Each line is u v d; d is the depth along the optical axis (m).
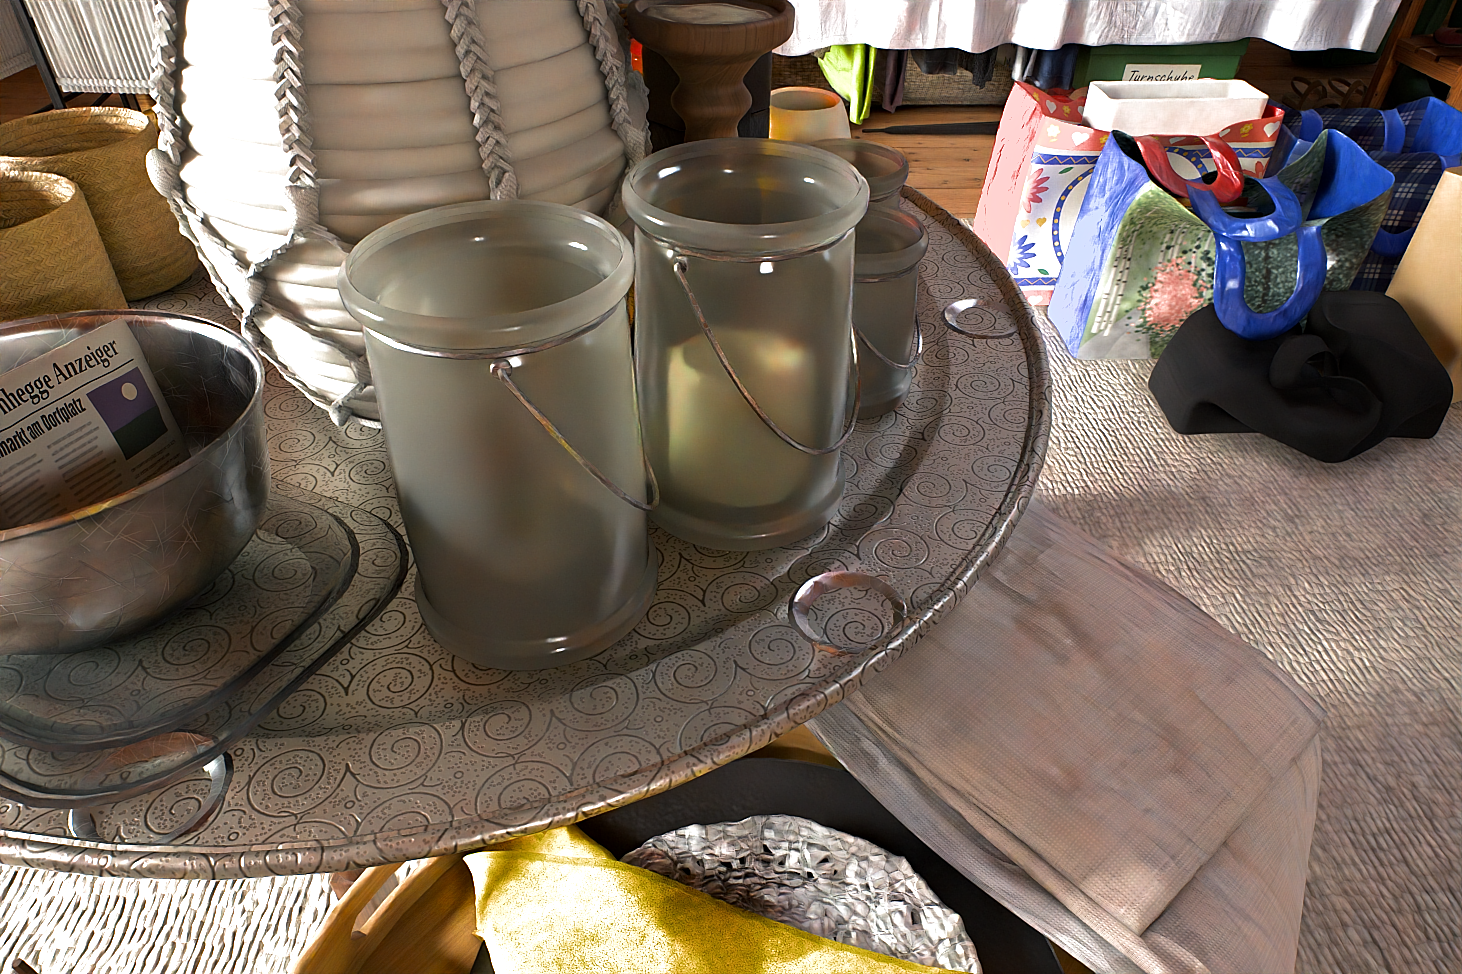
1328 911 0.913
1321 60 3.122
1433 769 1.038
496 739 0.414
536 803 0.385
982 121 2.700
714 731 0.417
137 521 0.381
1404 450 1.491
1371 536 1.333
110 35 2.098
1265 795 0.516
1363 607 1.226
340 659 0.456
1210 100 1.650
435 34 0.439
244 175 0.462
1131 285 1.601
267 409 0.617
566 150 0.493
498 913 0.497
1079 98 2.101
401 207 0.456
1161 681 0.548
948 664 0.560
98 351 0.441
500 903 0.503
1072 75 2.014
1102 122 1.668
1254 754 0.521
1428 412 1.496
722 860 0.532
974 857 0.495
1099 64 2.052
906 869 0.519
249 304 0.510
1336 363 1.431
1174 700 0.539
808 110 0.802
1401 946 0.888
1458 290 1.498
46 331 0.484
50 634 0.389
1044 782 0.500
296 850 0.365
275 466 0.571
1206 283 1.605
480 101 0.447
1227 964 0.445
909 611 0.474
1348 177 1.599
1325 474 1.441
